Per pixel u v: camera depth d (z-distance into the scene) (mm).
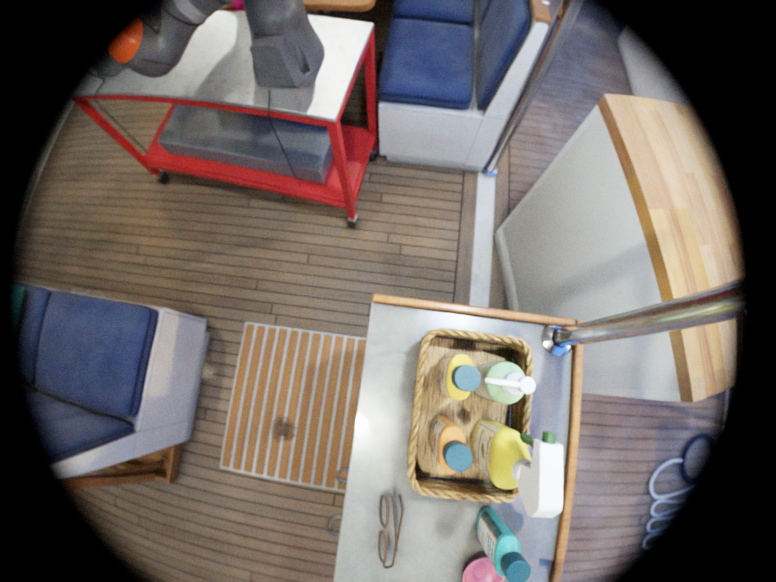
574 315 1016
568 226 994
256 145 1410
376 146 1634
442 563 554
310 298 1588
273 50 812
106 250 1670
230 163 1495
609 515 1341
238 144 1414
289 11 776
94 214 1721
